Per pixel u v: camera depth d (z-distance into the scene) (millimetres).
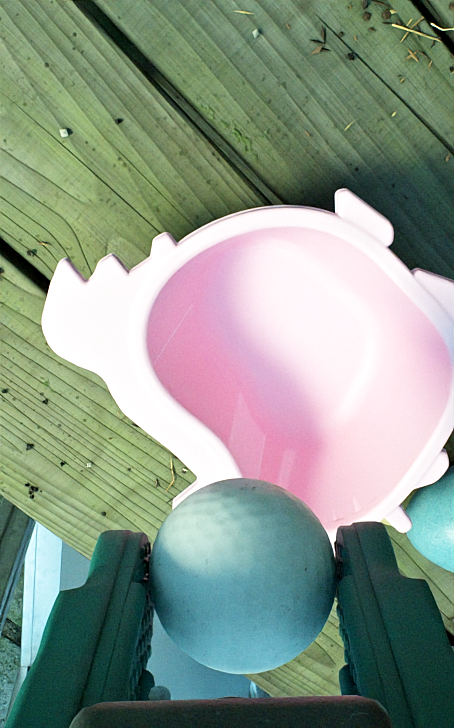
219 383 290
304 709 66
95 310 242
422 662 114
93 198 290
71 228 293
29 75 273
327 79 283
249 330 304
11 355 309
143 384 253
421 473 275
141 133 284
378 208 303
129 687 130
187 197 293
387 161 296
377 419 302
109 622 128
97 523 340
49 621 129
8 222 290
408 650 116
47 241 294
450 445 344
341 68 283
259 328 304
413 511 320
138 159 287
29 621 1111
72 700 109
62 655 120
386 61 283
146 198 292
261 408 316
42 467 328
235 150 292
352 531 153
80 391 317
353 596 132
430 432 273
